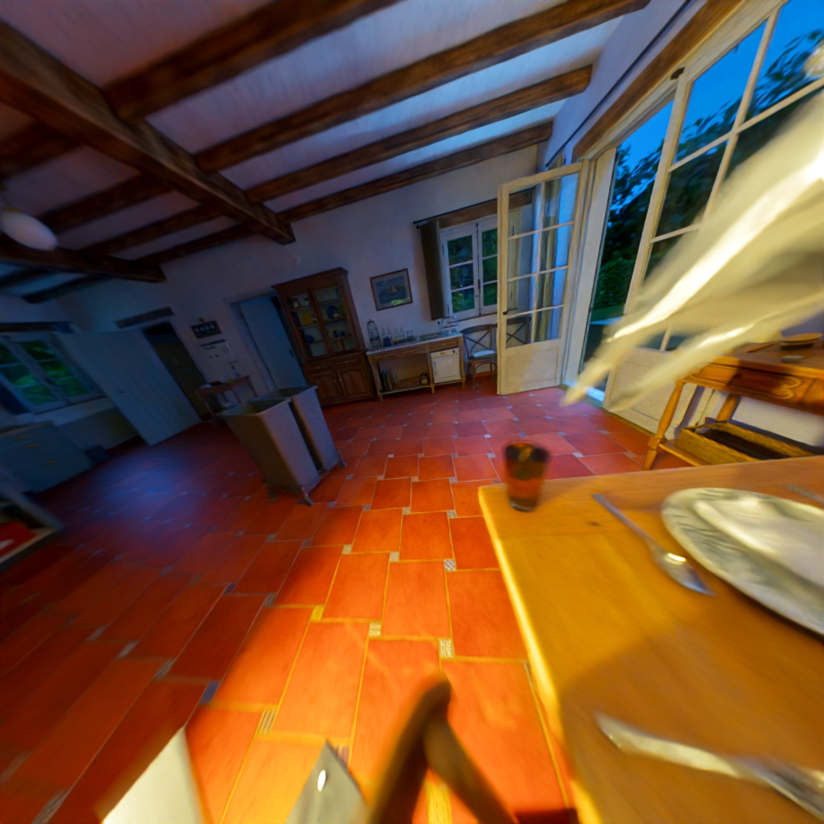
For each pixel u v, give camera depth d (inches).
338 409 147.35
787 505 15.01
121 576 57.91
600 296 322.56
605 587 13.59
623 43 58.04
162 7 39.61
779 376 31.44
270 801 25.02
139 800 11.74
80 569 63.08
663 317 5.89
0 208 72.55
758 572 12.61
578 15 51.71
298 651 36.65
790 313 5.09
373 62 54.96
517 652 31.57
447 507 57.02
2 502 71.44
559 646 11.76
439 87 64.73
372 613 39.36
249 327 153.30
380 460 82.68
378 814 6.68
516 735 25.67
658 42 50.73
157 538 68.39
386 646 34.98
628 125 61.40
